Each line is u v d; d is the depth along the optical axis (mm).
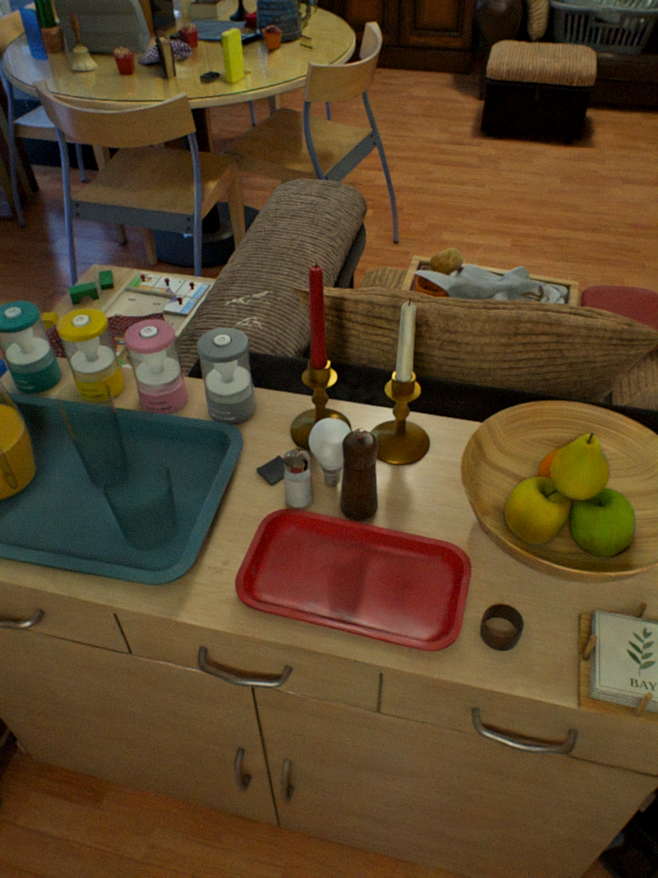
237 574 848
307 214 1756
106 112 1973
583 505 852
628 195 3234
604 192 3257
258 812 1293
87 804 1423
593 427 962
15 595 916
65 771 1469
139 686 1021
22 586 867
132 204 2258
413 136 3727
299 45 2434
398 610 833
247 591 839
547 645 801
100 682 1047
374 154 3575
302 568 877
